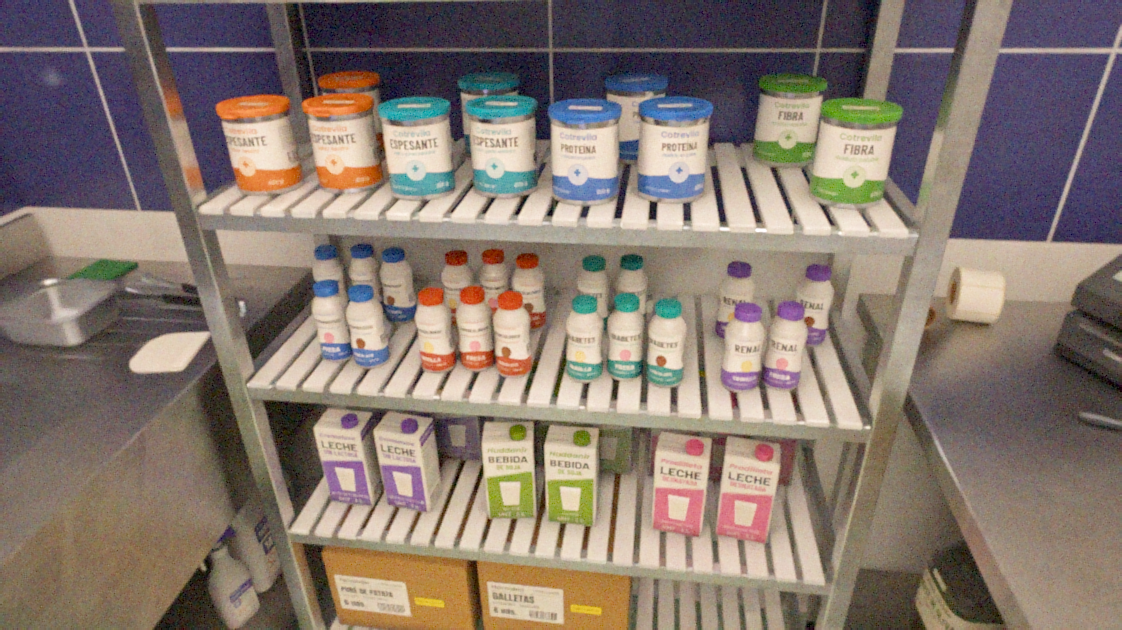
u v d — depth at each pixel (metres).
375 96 1.170
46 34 1.335
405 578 1.386
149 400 1.060
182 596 1.589
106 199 1.494
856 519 1.090
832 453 1.548
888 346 0.952
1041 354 1.124
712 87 1.212
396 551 1.284
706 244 0.911
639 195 0.991
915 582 1.584
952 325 1.209
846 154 0.901
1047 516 0.819
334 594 1.444
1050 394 1.029
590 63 1.221
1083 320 1.068
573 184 0.948
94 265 1.479
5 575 0.792
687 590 1.553
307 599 1.385
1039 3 1.085
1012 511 0.827
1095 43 1.100
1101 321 1.059
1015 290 1.311
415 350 1.209
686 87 1.218
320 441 1.281
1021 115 1.165
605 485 1.379
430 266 1.462
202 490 1.144
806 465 1.430
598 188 0.950
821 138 0.927
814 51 1.162
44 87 1.388
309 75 1.302
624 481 1.388
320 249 1.263
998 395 1.029
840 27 1.139
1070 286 1.293
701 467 1.179
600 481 1.389
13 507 0.865
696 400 1.066
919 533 1.622
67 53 1.347
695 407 1.051
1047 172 1.202
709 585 1.564
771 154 1.093
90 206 1.508
